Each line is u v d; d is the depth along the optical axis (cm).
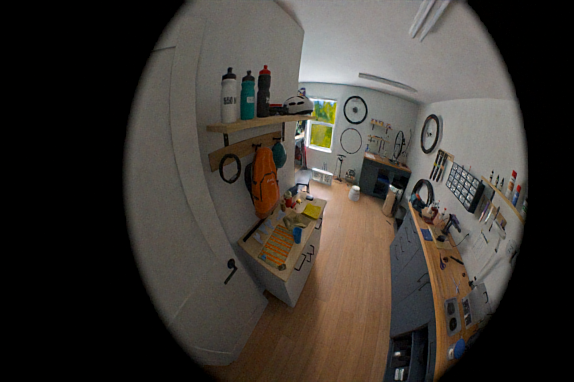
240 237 72.8
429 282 56.5
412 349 27.4
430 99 156.7
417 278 75.2
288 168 127.6
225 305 39.2
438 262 62.1
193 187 28.1
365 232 212.6
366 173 296.9
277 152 87.0
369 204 287.4
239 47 36.9
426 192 174.6
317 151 386.0
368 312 98.3
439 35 27.8
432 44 41.4
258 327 67.3
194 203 28.8
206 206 35.2
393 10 33.0
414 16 28.1
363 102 283.7
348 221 233.4
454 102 95.4
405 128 273.3
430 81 99.4
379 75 165.0
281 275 59.5
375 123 288.7
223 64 33.5
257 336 58.1
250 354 36.7
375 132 308.4
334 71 201.0
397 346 48.3
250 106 43.3
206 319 20.0
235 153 58.7
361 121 302.8
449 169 115.0
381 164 275.9
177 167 19.9
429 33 33.3
